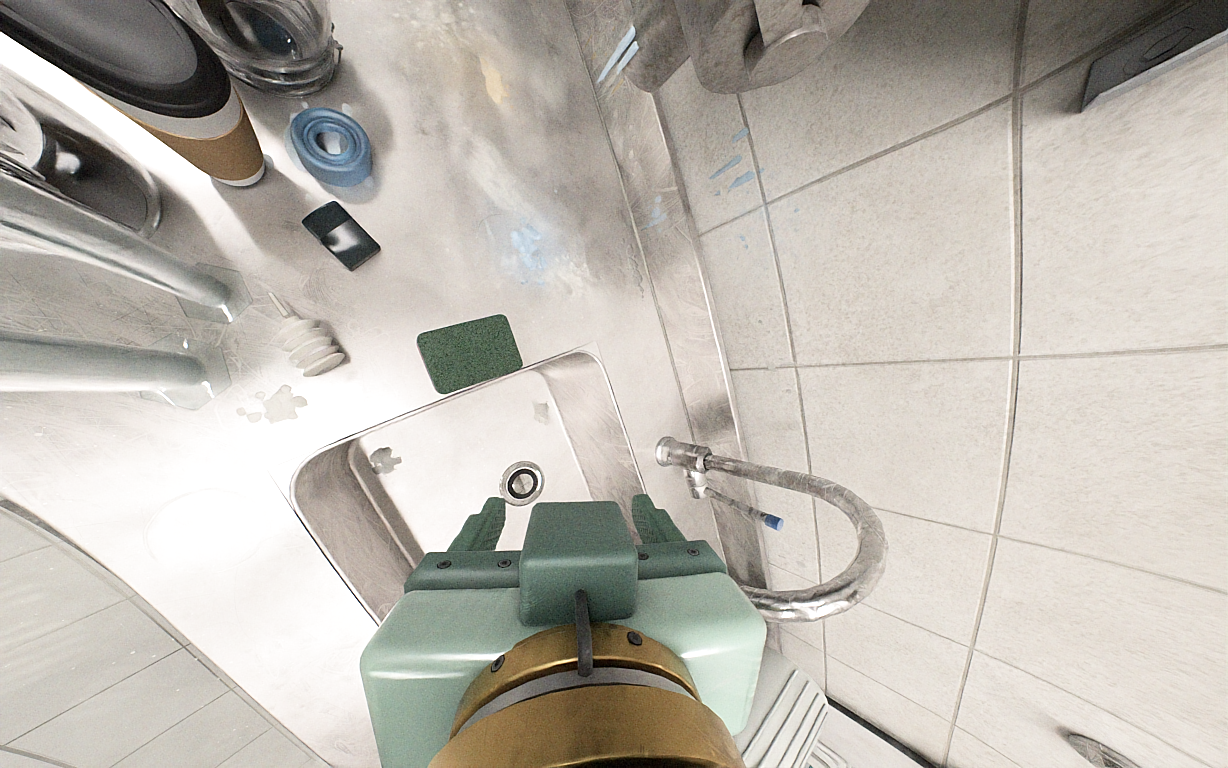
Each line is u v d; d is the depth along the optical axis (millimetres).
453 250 322
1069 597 237
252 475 229
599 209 431
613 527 91
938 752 407
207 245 206
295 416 248
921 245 241
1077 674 251
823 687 574
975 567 293
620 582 78
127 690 635
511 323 364
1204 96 137
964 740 367
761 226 342
